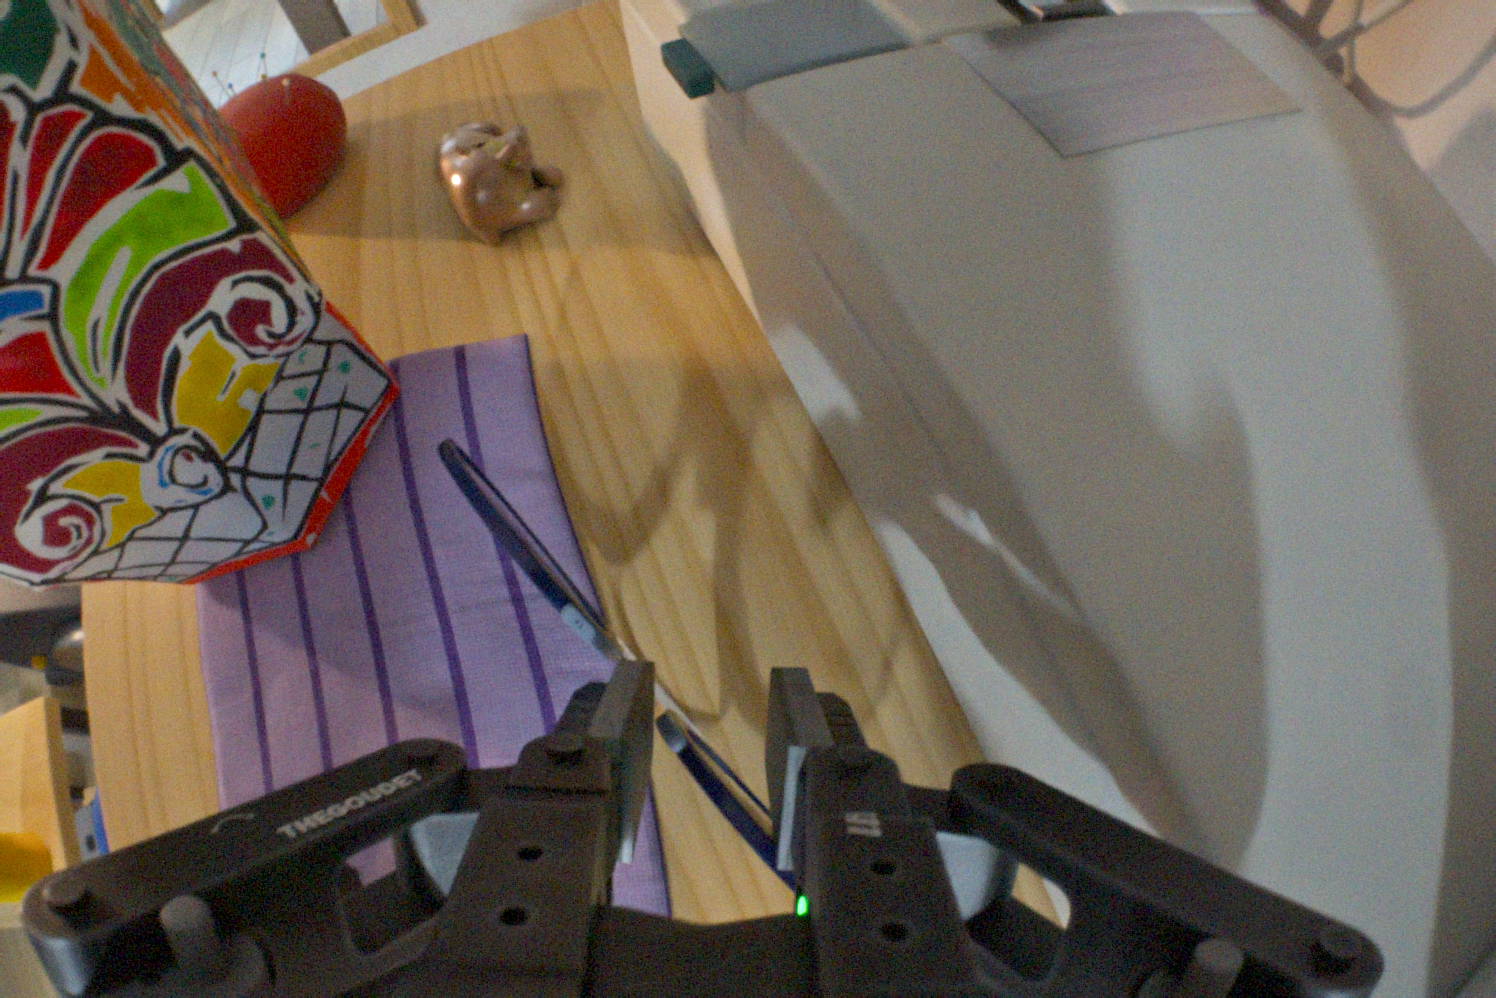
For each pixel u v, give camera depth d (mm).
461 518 178
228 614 172
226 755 158
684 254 204
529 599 169
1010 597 100
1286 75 115
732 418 184
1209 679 73
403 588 173
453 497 180
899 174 102
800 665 161
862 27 133
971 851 76
